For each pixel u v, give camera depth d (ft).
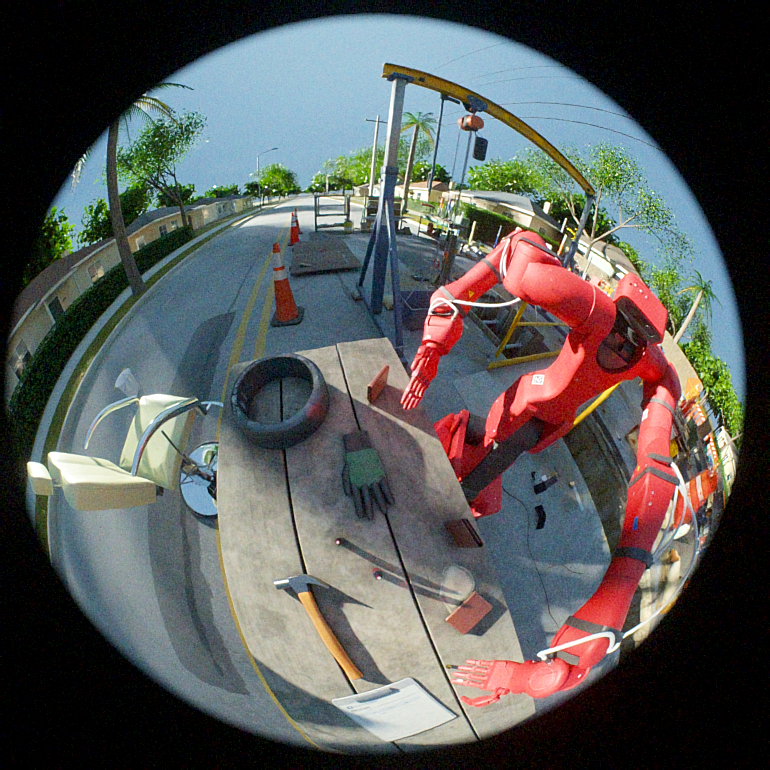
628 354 0.736
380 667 0.614
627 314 0.585
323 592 1.090
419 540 1.431
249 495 1.524
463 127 2.594
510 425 1.725
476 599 1.004
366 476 1.692
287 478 1.735
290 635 0.762
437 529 1.492
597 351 0.873
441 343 1.789
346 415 2.165
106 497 0.689
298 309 7.900
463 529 1.248
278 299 6.740
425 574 1.234
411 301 8.104
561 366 1.260
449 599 1.065
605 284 21.337
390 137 2.785
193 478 3.045
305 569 1.240
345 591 1.116
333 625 0.895
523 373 6.437
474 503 2.910
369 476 1.695
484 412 5.425
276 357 2.175
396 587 1.161
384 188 3.945
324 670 0.546
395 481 1.764
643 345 0.608
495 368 6.433
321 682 0.432
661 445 0.435
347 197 16.921
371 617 0.973
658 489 0.302
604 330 0.735
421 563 1.299
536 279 0.871
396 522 1.529
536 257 0.829
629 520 0.400
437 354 1.877
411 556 1.340
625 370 0.775
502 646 0.615
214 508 3.174
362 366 2.622
